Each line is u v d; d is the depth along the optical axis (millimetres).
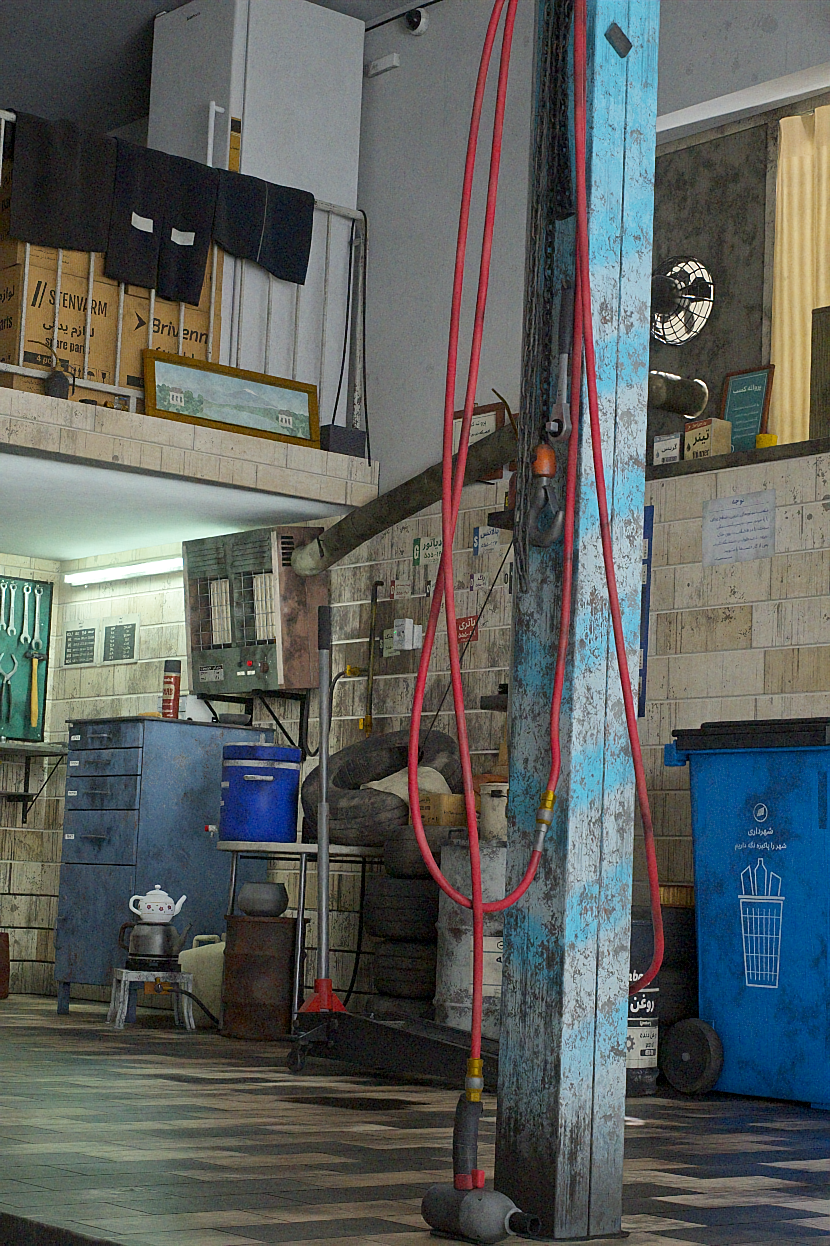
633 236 3589
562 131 3583
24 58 9371
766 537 6901
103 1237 2902
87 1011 8756
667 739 7130
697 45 7392
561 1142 3369
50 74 9544
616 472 3531
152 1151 4250
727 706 6950
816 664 6697
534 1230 3220
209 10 8478
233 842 7663
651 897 3389
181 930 8317
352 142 8653
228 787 7832
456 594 7995
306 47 8540
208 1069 6220
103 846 8364
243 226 8152
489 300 8062
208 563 8700
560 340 3491
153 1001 9178
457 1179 3321
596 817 3457
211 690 8704
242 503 8392
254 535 8475
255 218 8162
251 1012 7553
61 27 9013
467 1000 6374
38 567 10051
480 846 6415
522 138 8019
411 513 8049
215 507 8506
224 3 8404
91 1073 5925
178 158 8003
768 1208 3817
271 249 8239
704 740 6129
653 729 7182
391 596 8275
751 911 5998
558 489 3518
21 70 9512
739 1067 5997
